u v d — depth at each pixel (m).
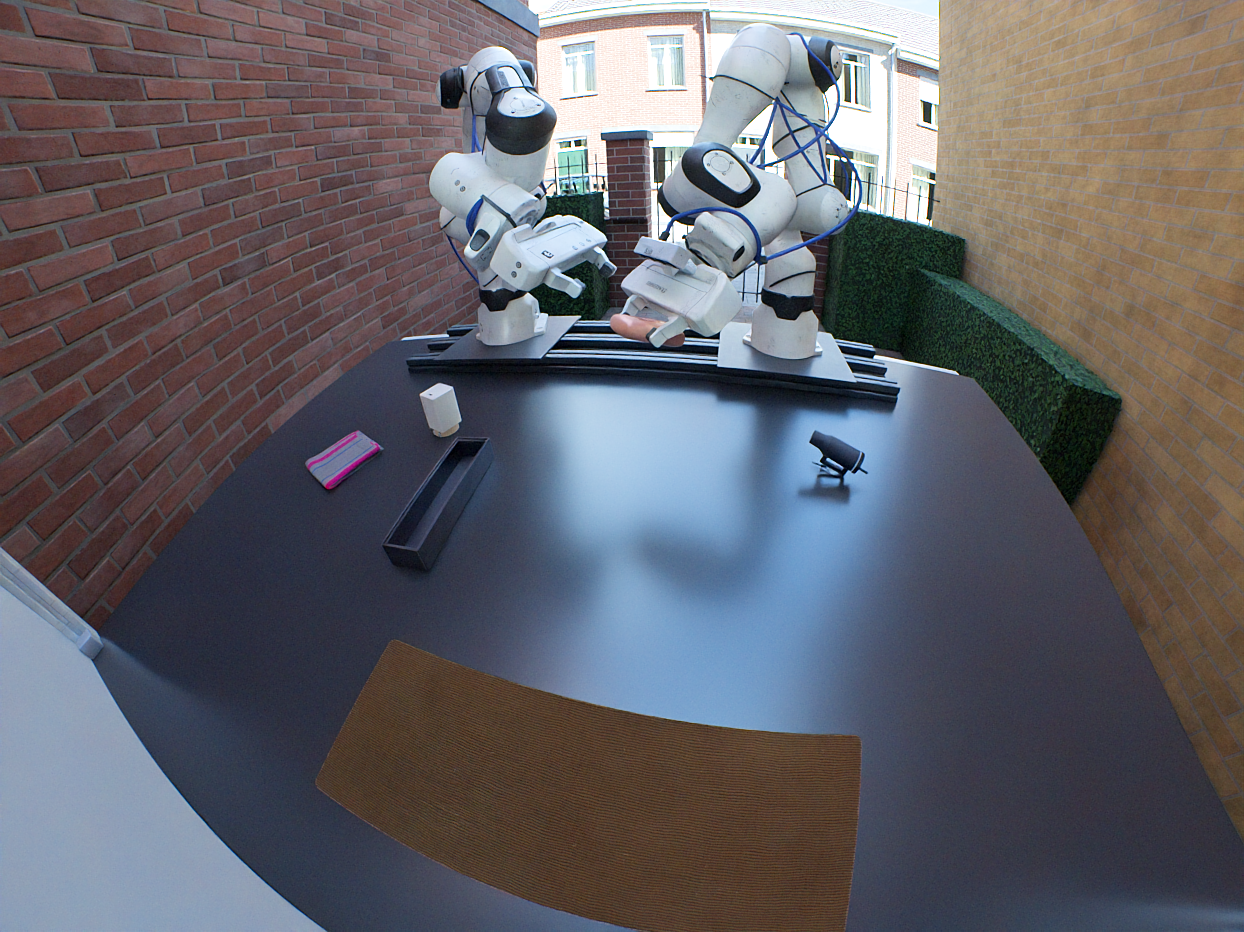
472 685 0.401
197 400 0.845
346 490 0.662
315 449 0.777
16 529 0.285
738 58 0.418
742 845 0.268
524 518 0.603
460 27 1.438
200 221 0.672
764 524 0.579
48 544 0.358
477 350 0.994
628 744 0.355
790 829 0.273
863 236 2.452
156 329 0.635
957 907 0.167
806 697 0.382
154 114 0.379
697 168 0.466
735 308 0.500
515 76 0.441
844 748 0.329
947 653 0.391
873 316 2.808
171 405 0.742
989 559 0.489
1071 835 0.172
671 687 0.405
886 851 0.235
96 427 0.489
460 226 0.805
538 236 0.509
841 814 0.276
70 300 0.356
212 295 0.817
